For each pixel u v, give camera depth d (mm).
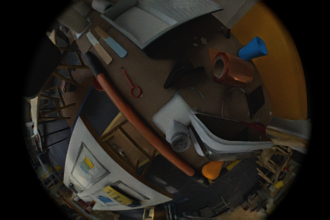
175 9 154
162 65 220
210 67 219
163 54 215
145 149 1117
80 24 136
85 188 382
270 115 239
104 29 191
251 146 81
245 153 100
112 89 202
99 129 1085
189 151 255
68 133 1118
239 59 136
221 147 82
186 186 1244
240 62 134
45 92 736
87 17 164
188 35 204
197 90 229
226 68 147
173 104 233
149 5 153
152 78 225
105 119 1062
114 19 172
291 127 339
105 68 218
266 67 202
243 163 1200
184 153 256
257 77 217
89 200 442
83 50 201
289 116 174
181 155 257
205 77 223
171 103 233
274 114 293
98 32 188
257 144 82
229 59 133
